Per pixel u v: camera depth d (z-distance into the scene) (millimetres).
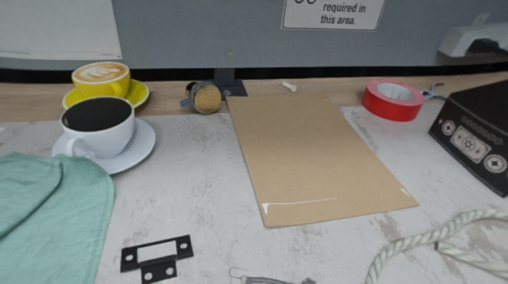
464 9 633
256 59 600
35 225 328
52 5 465
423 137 541
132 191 380
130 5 488
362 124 559
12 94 539
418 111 577
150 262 298
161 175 407
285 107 579
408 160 482
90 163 354
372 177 437
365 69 923
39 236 318
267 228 352
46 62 516
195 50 561
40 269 291
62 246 310
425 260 335
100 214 346
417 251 344
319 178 426
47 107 517
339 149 486
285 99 605
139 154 419
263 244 334
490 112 437
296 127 526
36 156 402
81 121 377
